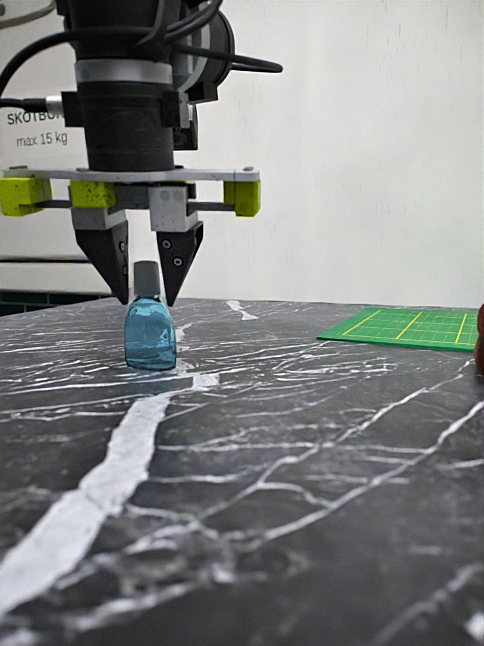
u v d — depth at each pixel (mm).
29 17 922
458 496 181
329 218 714
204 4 308
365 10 649
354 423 254
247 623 123
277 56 706
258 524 165
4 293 1214
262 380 333
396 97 652
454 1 613
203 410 276
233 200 311
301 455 217
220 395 302
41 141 957
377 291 703
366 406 279
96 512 174
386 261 689
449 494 183
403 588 135
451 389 308
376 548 152
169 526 165
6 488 192
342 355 401
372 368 360
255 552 150
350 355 401
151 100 286
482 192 634
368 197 688
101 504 179
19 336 504
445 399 289
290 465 208
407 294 683
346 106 677
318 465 207
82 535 161
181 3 299
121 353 420
